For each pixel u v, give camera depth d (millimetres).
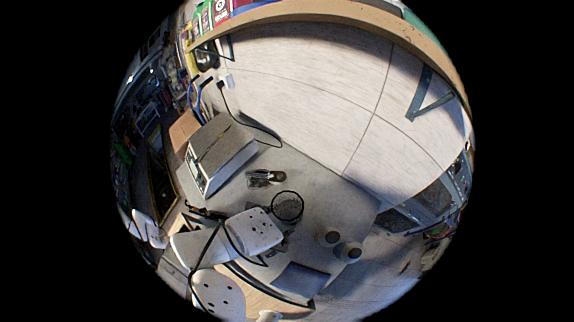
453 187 161
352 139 351
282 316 172
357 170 421
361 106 265
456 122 66
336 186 482
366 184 433
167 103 2529
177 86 1449
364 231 365
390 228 796
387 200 398
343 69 229
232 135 517
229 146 485
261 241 216
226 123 563
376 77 191
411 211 492
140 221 139
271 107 495
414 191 271
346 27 146
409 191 289
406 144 229
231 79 508
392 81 170
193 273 71
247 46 323
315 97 337
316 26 178
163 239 253
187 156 527
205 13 118
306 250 350
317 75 282
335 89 281
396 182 318
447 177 204
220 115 603
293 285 257
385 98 207
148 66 976
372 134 292
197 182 458
